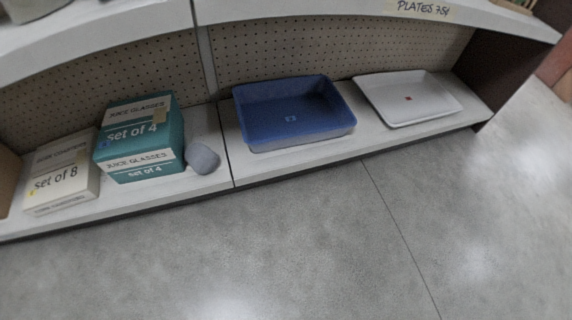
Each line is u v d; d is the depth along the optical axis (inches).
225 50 20.06
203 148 18.68
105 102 19.60
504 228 22.24
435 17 10.66
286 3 8.42
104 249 19.46
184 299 17.80
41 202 14.59
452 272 19.57
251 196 23.98
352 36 22.71
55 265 17.67
